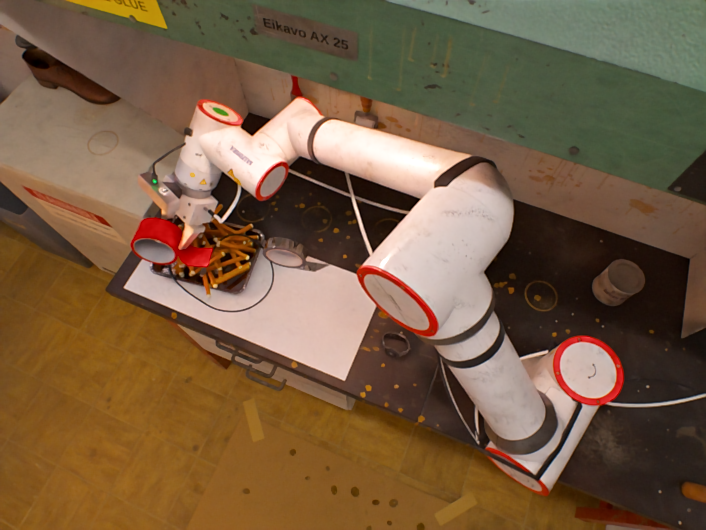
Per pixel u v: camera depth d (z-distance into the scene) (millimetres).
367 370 1008
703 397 982
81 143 1269
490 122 420
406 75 411
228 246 1067
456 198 545
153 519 1676
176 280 1064
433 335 547
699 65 316
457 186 556
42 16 649
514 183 1141
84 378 1891
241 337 1036
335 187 900
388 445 1787
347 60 422
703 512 888
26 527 1659
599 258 1122
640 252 1129
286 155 807
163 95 952
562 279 1098
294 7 394
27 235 1956
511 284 1093
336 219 1166
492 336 596
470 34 353
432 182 627
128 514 1682
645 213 1053
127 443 1786
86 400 1854
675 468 922
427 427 967
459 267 521
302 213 1174
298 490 1716
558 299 1077
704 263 1049
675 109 338
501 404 655
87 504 1694
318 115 796
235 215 1171
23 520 1668
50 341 1956
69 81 1298
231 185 1209
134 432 1803
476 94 399
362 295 1079
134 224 1245
